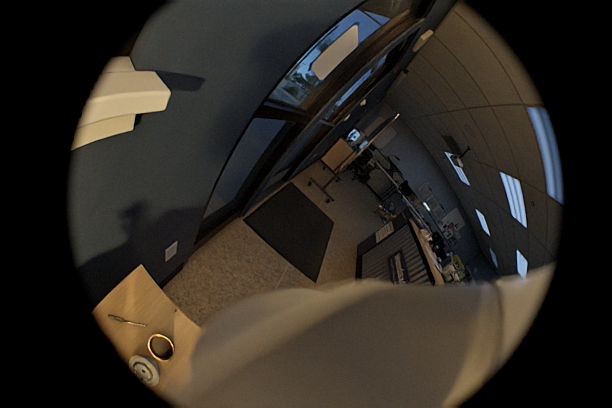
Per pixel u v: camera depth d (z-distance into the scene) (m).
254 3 0.114
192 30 0.093
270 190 2.002
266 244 1.444
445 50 1.022
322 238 2.086
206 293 0.813
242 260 1.171
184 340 0.181
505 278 3.290
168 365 0.118
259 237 1.440
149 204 0.263
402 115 4.853
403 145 5.601
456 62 1.041
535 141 0.574
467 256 6.439
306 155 2.137
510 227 2.038
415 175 5.889
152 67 0.091
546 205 0.662
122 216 0.187
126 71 0.059
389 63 1.402
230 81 0.240
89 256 0.100
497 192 2.115
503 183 1.727
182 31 0.083
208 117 0.271
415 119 4.100
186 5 0.052
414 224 1.847
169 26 0.062
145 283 0.193
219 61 0.179
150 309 0.170
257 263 1.248
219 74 0.204
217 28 0.119
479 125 1.566
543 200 0.718
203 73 0.174
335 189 3.628
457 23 0.515
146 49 0.063
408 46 0.942
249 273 1.138
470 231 5.964
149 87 0.081
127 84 0.058
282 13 0.163
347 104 1.765
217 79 0.210
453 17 0.483
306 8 0.177
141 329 0.127
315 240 1.964
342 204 3.336
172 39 0.082
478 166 2.420
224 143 0.401
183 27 0.079
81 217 0.074
